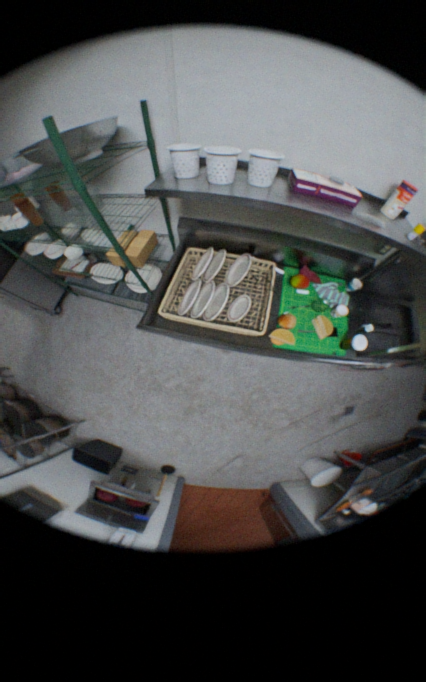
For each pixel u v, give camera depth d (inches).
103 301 69.53
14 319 71.45
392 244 17.25
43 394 53.77
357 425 44.02
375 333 37.49
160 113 15.73
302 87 7.26
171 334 33.72
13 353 62.14
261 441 46.54
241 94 11.04
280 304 39.29
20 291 48.51
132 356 65.09
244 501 26.58
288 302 39.48
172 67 6.59
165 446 46.24
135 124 17.86
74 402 53.75
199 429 50.53
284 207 18.80
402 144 8.60
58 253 41.60
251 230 37.93
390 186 16.74
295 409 52.75
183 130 18.83
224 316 38.36
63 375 59.47
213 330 36.91
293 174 19.72
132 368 62.70
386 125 7.25
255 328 36.90
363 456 32.12
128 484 25.83
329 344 34.16
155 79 8.93
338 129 12.13
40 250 42.88
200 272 39.04
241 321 37.74
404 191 13.64
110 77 7.23
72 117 14.58
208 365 63.46
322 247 36.05
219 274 42.78
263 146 19.33
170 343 67.81
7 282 42.47
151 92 11.53
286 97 9.86
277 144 18.32
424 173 10.40
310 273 40.04
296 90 8.12
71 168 11.74
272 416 52.08
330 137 14.02
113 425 50.03
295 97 9.41
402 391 47.88
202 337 36.21
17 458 15.36
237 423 51.45
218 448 45.80
